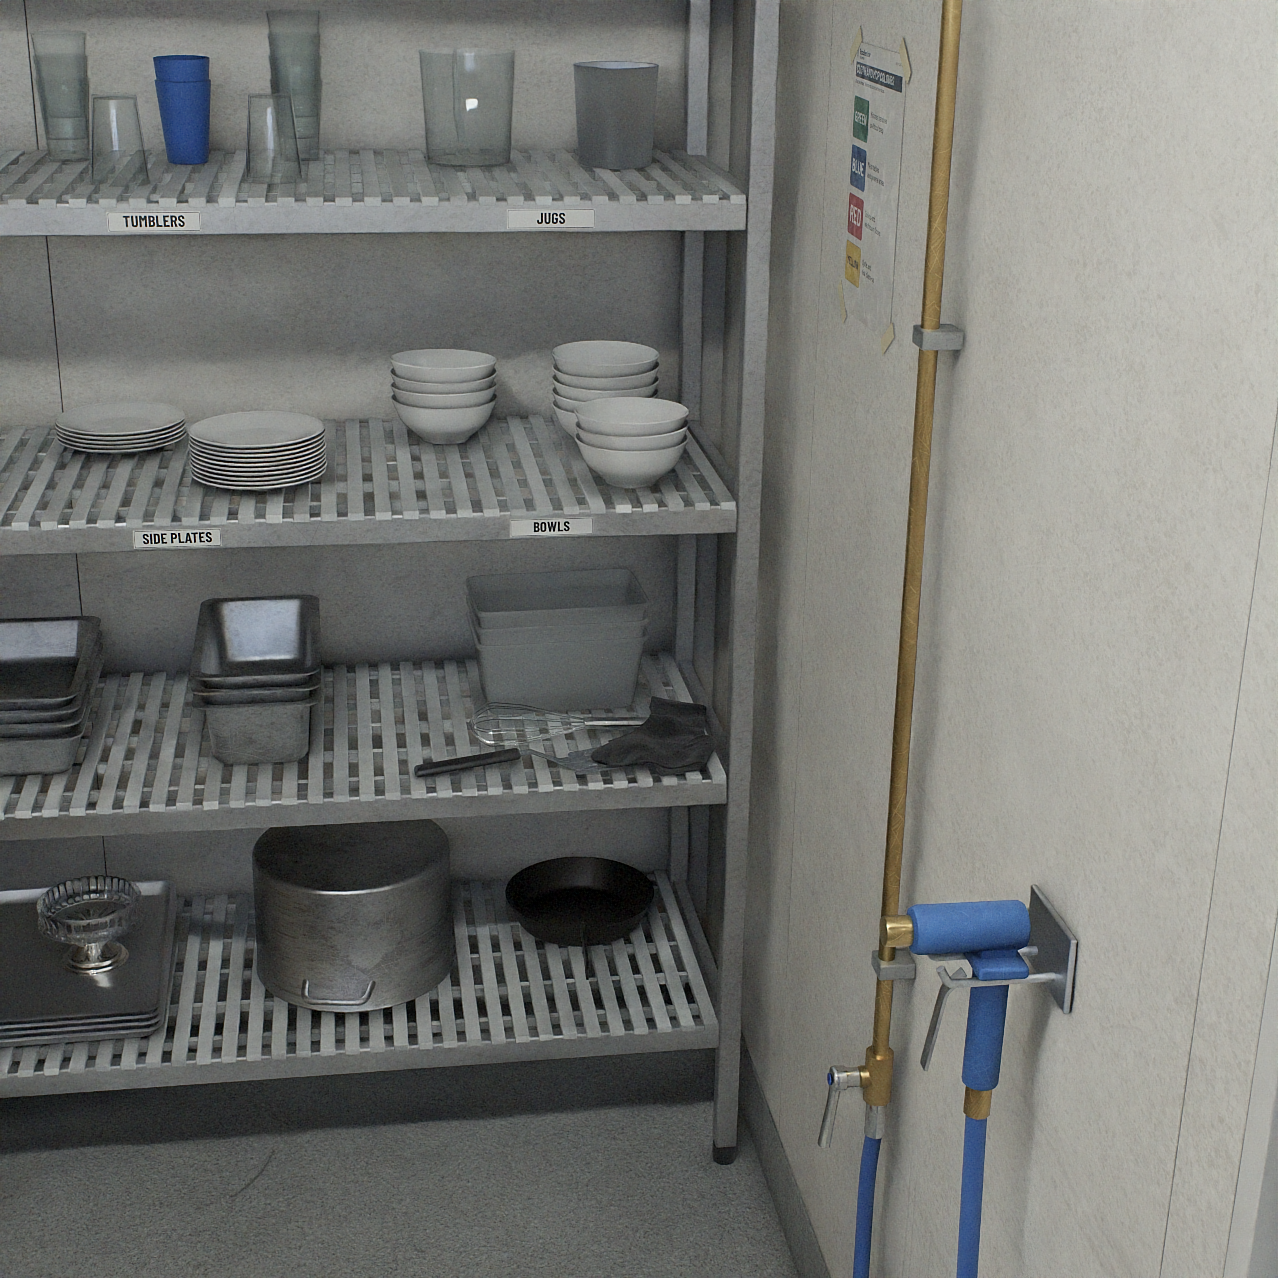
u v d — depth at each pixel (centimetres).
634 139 261.8
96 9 269.4
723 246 294.4
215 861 318.2
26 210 230.1
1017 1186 176.6
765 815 281.8
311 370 291.8
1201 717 134.0
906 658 193.9
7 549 244.2
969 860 187.0
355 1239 276.1
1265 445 123.0
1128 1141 150.0
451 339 293.3
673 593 311.6
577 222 240.2
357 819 264.7
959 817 189.6
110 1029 277.0
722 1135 291.8
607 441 255.3
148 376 288.5
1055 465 159.9
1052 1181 167.4
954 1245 196.8
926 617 198.0
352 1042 278.4
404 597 306.8
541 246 290.3
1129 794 147.1
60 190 236.3
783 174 254.3
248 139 278.6
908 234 199.0
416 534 251.5
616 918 312.7
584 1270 270.6
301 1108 305.7
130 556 297.8
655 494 259.8
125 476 262.9
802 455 249.8
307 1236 276.5
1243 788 128.0
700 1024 285.4
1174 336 135.9
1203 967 135.2
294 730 269.5
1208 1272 136.4
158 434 270.9
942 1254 201.2
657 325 297.2
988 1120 184.3
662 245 293.0
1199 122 130.6
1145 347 140.9
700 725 286.2
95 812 258.6
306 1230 277.8
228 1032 280.3
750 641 263.5
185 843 316.2
